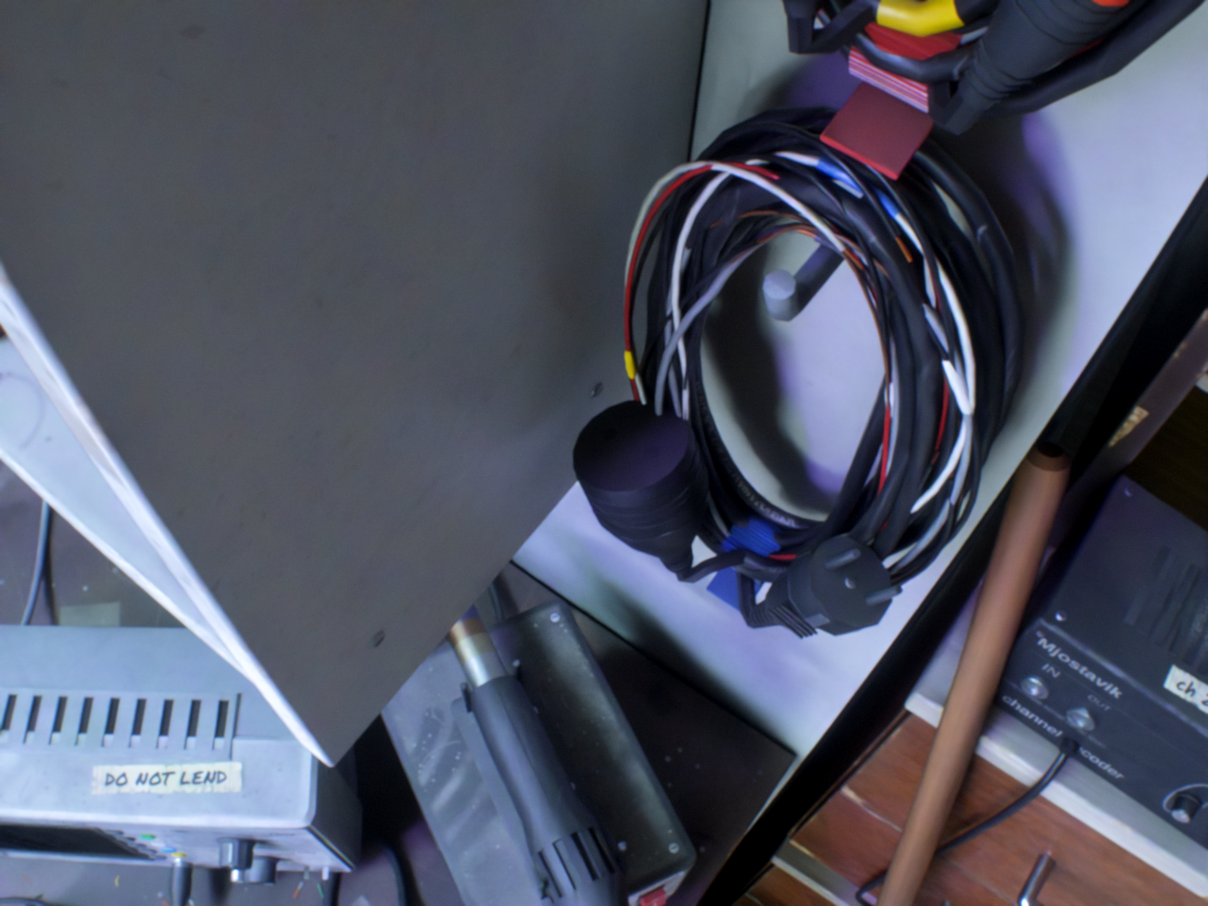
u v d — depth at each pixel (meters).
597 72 0.288
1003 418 0.319
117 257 0.178
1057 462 0.457
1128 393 0.585
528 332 0.346
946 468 0.317
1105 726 0.537
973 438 0.300
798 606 0.381
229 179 0.192
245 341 0.223
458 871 0.572
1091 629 0.510
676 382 0.384
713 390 0.481
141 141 0.168
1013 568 0.492
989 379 0.299
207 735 0.570
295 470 0.270
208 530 0.249
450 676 0.627
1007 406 0.313
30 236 0.159
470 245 0.283
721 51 0.336
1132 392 0.569
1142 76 0.253
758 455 0.497
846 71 0.312
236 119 0.185
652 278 0.353
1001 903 0.779
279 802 0.555
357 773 0.716
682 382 0.386
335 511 0.300
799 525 0.453
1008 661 0.555
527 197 0.295
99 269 0.176
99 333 0.184
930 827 0.624
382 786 0.713
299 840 0.580
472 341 0.316
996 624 0.515
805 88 0.327
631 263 0.342
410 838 0.696
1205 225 0.669
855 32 0.224
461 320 0.303
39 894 0.659
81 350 0.182
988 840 0.707
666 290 0.343
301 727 0.364
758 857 1.466
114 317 0.185
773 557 0.452
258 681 0.337
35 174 0.153
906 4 0.218
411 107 0.227
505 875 0.572
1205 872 0.553
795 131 0.259
